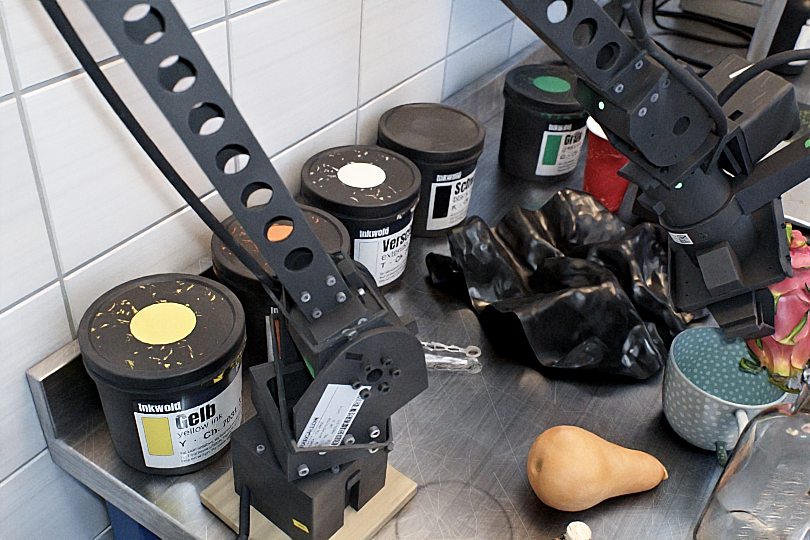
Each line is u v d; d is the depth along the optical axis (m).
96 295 0.657
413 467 0.661
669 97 0.502
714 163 0.554
